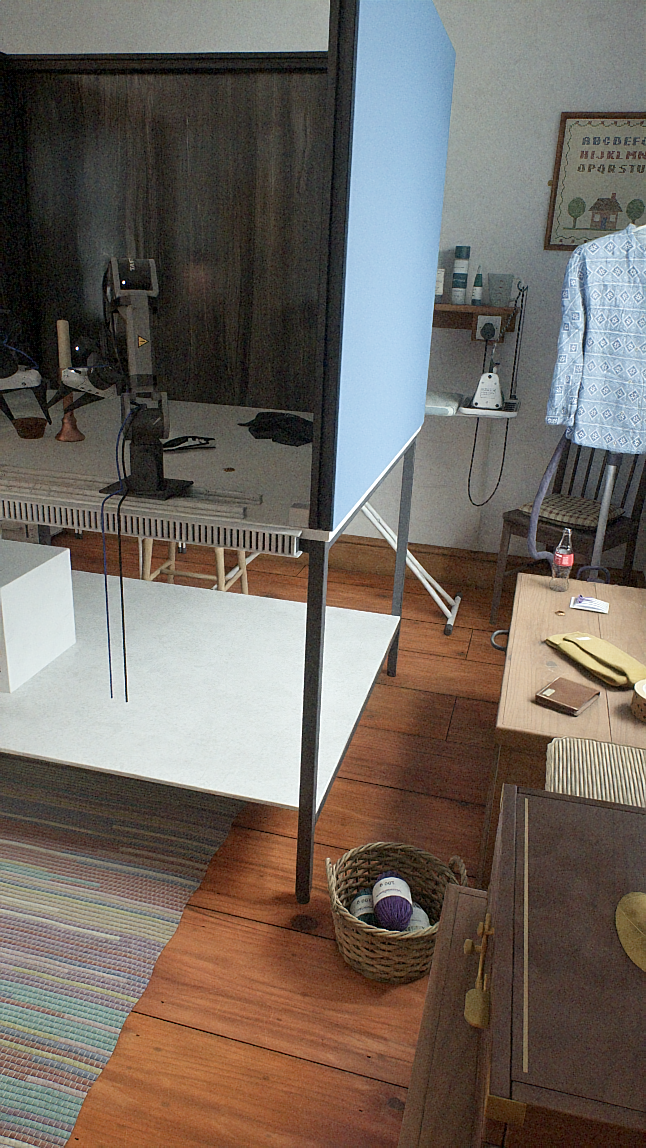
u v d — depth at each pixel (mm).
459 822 2119
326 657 2453
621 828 521
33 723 2048
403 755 2394
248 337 2616
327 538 1514
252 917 1787
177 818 2078
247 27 3175
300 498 1707
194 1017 1549
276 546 1515
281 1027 1537
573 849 500
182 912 1789
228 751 1969
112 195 2576
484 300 3274
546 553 2832
